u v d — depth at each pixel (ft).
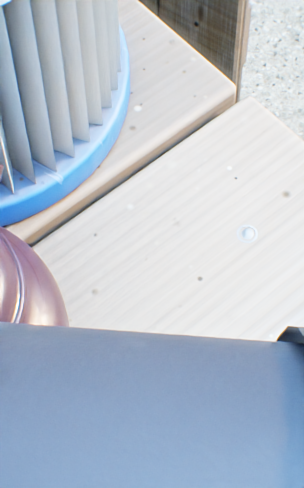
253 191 1.195
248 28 3.685
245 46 3.756
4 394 0.196
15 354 0.209
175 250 1.155
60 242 1.162
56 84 1.059
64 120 1.108
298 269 1.140
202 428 0.191
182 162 1.218
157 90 1.273
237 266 1.143
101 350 0.214
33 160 1.159
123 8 1.345
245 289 1.128
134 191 1.197
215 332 1.101
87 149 1.169
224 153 1.224
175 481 0.181
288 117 4.580
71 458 0.184
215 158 1.220
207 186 1.199
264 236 1.163
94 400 0.196
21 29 0.966
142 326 1.106
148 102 1.263
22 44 0.985
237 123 1.247
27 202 1.145
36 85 1.030
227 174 1.208
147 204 1.187
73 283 1.134
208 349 0.220
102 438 0.187
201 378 0.205
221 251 1.153
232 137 1.236
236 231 1.167
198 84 1.277
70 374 0.203
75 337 0.222
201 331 1.102
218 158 1.220
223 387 0.202
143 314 1.113
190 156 1.222
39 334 0.223
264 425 0.193
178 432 0.190
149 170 1.212
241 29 3.556
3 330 0.224
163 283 1.133
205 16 3.594
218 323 1.107
